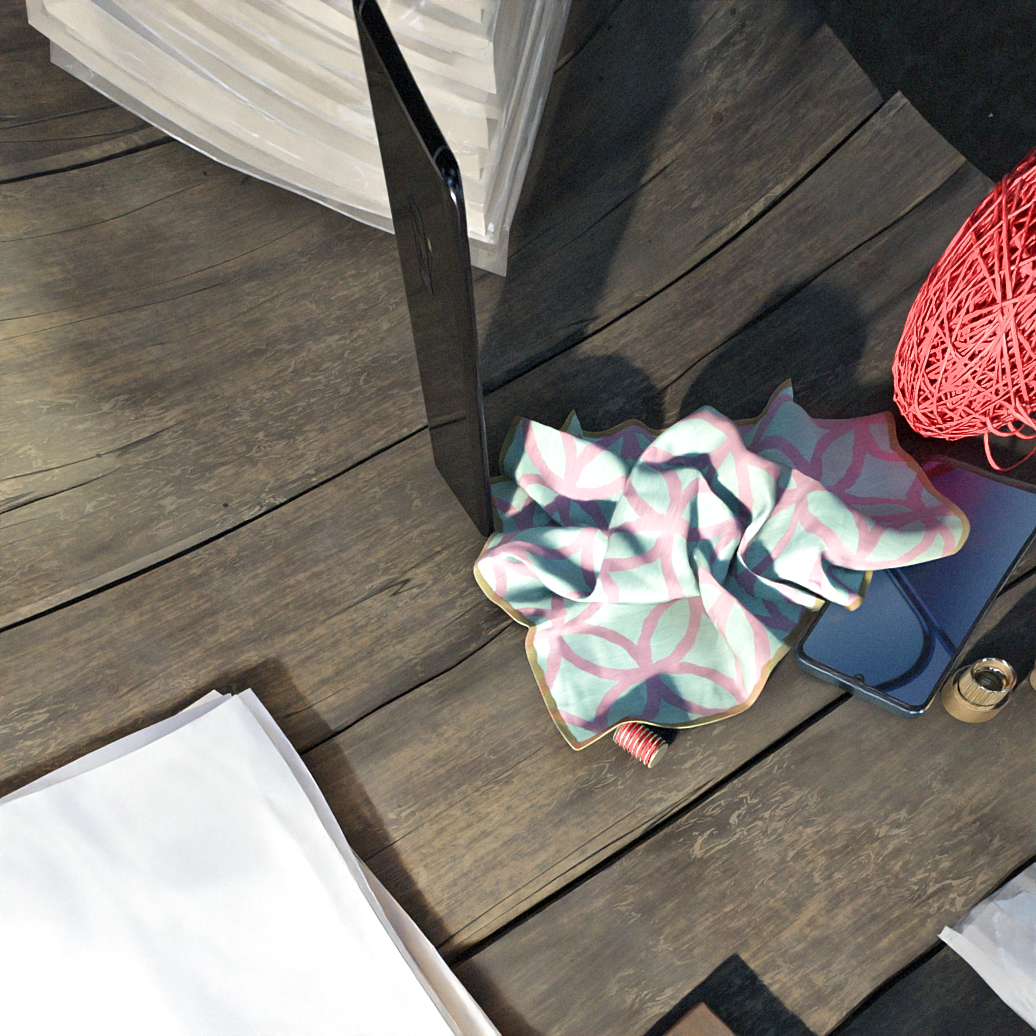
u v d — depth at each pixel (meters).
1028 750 0.409
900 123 0.558
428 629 0.439
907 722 0.416
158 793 0.387
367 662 0.431
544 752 0.411
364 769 0.407
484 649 0.434
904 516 0.441
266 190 0.549
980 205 0.427
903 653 0.421
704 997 0.364
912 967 0.373
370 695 0.423
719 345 0.516
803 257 0.534
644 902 0.380
